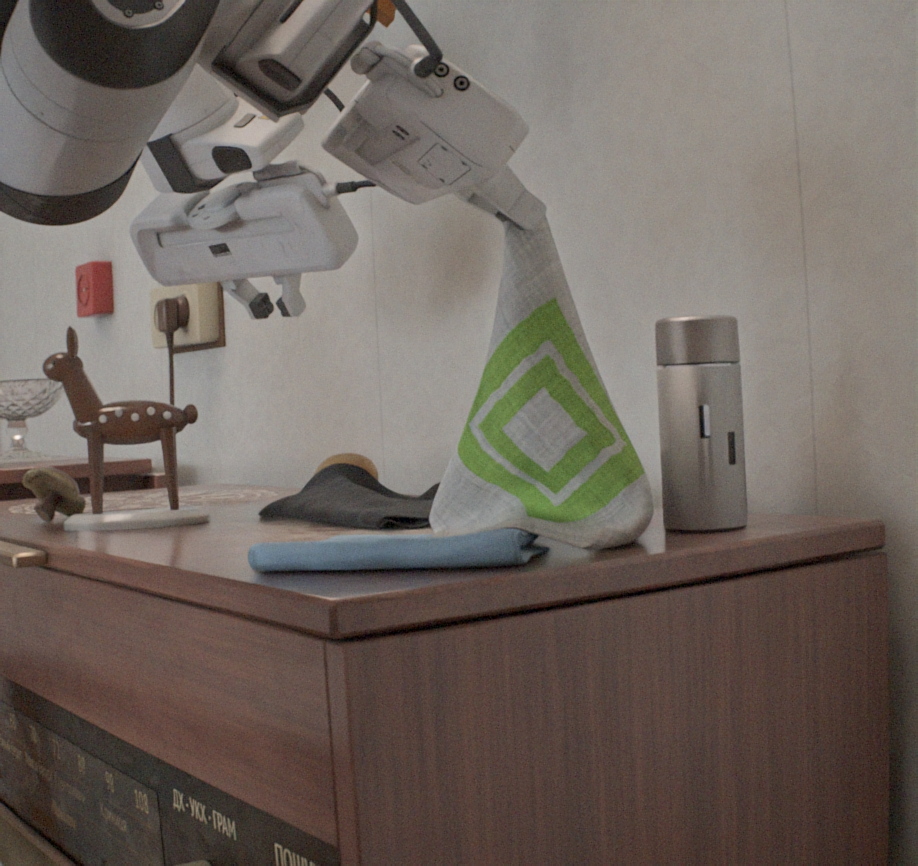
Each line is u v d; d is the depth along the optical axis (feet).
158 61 2.129
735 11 3.017
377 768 2.035
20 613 3.349
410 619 2.068
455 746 2.113
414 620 2.072
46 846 3.356
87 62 2.079
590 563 2.274
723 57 3.060
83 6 2.061
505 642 2.166
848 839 2.645
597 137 3.435
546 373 2.540
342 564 2.296
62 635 3.079
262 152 3.329
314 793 2.115
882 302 2.753
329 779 2.071
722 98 3.074
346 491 3.270
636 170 3.327
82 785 3.126
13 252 7.458
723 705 2.438
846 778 2.636
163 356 5.746
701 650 2.405
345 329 4.500
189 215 3.632
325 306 4.598
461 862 2.120
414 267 4.147
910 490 2.726
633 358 3.384
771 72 2.947
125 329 6.090
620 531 2.448
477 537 2.268
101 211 2.496
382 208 4.274
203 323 5.215
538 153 3.631
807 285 2.915
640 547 2.459
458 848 2.117
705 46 3.103
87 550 2.867
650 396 3.343
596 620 2.270
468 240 3.913
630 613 2.311
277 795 2.222
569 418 2.525
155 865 2.778
